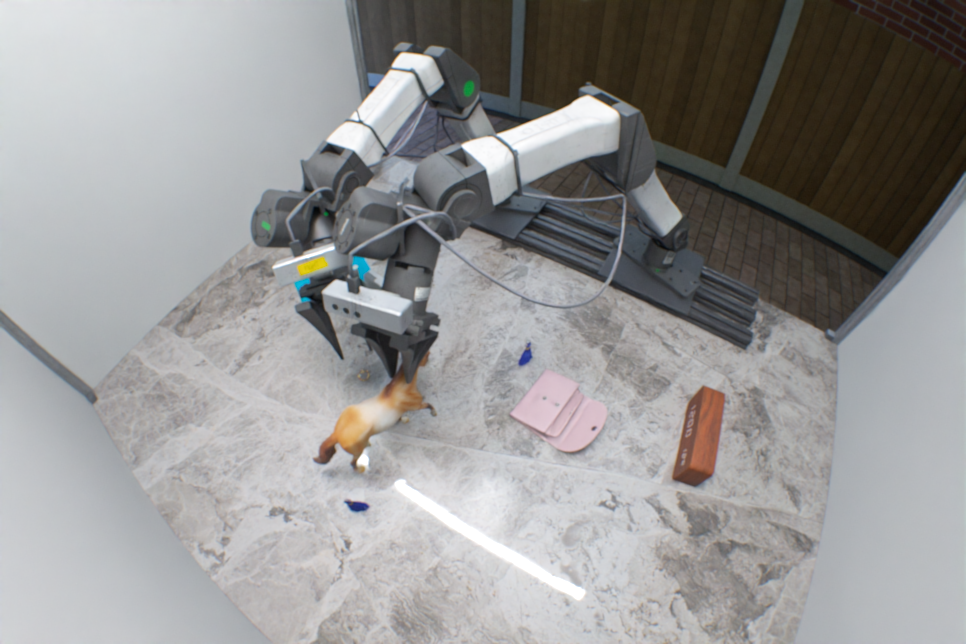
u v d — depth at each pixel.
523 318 0.765
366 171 0.502
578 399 0.646
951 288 0.380
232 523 0.528
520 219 0.886
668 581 0.482
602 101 0.447
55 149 0.426
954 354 0.343
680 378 0.682
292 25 0.708
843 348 0.687
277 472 0.583
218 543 0.507
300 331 0.750
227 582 0.473
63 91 0.392
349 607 0.469
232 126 0.726
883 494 0.393
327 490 0.570
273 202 0.427
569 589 0.486
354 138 0.472
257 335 0.745
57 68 0.363
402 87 0.485
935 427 0.340
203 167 0.714
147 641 0.235
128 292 0.672
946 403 0.333
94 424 0.567
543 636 0.449
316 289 0.471
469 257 0.865
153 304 0.740
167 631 0.274
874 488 0.419
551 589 0.487
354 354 0.718
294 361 0.709
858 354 0.617
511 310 0.777
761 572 0.473
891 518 0.354
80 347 0.605
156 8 0.452
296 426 0.632
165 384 0.673
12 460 0.254
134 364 0.700
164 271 0.735
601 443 0.615
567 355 0.715
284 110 0.819
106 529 0.337
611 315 0.769
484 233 0.912
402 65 0.493
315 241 0.500
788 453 0.584
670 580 0.483
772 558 0.483
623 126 0.417
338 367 0.701
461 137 0.702
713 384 0.673
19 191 0.396
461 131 0.674
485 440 0.622
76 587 0.212
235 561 0.493
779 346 0.720
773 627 0.420
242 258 0.883
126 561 0.321
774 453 0.587
